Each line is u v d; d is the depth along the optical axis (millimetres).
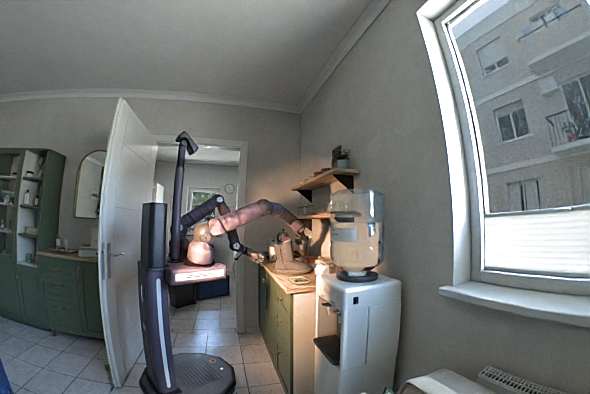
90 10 1031
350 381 837
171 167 5332
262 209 1264
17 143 1630
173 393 906
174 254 1177
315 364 1073
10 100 1583
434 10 928
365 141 1452
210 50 1723
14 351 795
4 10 585
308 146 2499
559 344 348
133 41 1462
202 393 964
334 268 1476
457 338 703
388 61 1219
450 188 836
